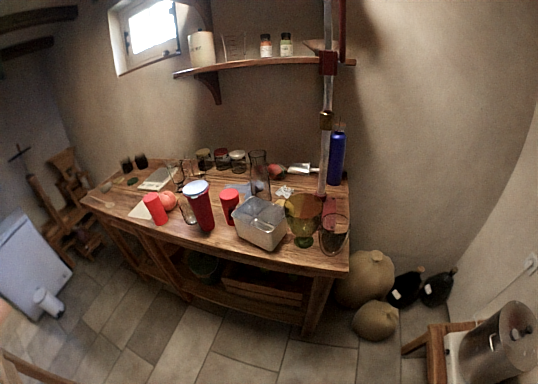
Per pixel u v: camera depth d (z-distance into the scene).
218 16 0.668
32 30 0.509
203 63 0.692
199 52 0.661
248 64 0.608
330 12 0.334
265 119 0.925
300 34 0.654
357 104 0.761
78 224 1.522
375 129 0.797
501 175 0.639
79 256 1.579
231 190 0.656
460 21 0.380
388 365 0.819
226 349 1.017
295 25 0.635
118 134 1.265
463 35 0.409
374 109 0.749
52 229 1.247
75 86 1.092
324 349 0.986
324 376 0.846
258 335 1.096
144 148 1.267
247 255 0.591
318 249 0.585
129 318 1.128
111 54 0.870
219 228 0.684
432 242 1.034
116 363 0.824
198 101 0.955
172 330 1.099
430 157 0.771
